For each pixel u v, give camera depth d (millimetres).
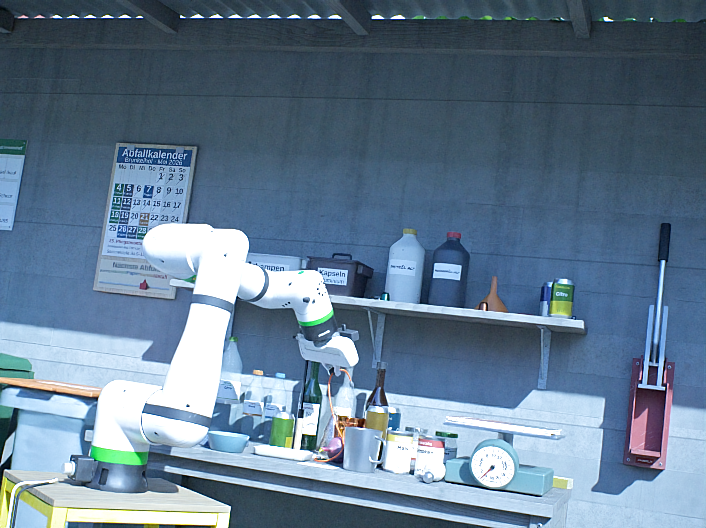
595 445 2843
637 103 2958
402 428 3023
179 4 3354
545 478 2444
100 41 3523
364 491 2454
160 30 3453
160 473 3246
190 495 2296
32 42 3616
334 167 3225
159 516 2108
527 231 3000
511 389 2941
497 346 2974
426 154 3136
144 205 3402
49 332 3459
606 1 2862
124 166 3451
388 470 2595
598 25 2979
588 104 3003
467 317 2809
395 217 3136
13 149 3621
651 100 2946
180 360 2166
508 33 3062
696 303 2819
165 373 3297
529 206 3010
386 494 2436
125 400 2201
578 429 2864
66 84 3601
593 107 2996
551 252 2968
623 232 2912
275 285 2661
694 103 2906
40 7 3568
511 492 2465
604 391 2859
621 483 2805
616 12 2922
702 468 2745
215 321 2199
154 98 3476
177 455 2586
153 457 2643
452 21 3125
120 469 2201
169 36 3437
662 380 2775
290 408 3144
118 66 3543
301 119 3289
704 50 2871
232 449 2572
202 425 2145
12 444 3436
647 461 2753
